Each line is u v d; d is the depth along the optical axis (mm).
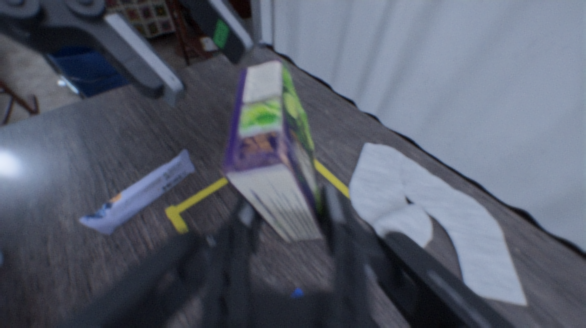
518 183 403
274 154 82
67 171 402
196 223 363
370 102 546
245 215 108
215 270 72
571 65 290
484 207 425
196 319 288
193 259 91
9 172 392
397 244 90
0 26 88
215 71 626
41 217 350
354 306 62
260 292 73
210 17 124
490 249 367
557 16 277
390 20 416
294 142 98
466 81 384
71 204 366
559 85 307
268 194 96
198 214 373
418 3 381
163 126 486
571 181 354
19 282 297
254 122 95
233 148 90
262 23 700
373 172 440
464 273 344
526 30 302
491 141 401
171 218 365
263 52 709
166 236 348
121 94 537
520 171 392
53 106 1559
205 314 59
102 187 389
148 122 489
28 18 79
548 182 370
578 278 358
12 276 301
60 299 290
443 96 427
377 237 101
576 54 282
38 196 370
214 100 551
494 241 376
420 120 485
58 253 322
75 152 428
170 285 94
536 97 329
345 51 523
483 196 440
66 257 319
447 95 420
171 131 479
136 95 539
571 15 268
